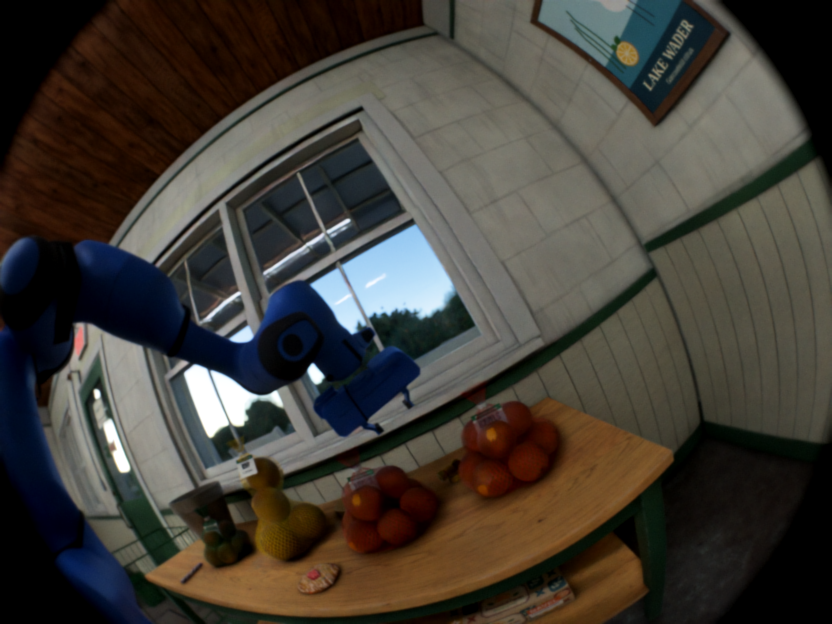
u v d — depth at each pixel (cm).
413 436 81.0
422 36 105.3
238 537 49.1
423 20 103.0
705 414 67.9
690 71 21.2
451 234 91.8
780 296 23.5
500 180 90.9
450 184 92.0
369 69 104.1
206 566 39.6
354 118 101.8
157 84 57.7
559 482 35.5
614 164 75.8
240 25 59.7
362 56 106.3
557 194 88.7
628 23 26.1
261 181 105.5
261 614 26.1
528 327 83.2
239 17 54.6
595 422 45.2
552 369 81.1
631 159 66.4
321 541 49.0
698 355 69.1
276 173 106.8
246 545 48.1
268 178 106.6
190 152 108.4
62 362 13.2
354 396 47.2
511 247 87.7
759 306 33.6
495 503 40.0
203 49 59.5
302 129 99.9
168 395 97.9
